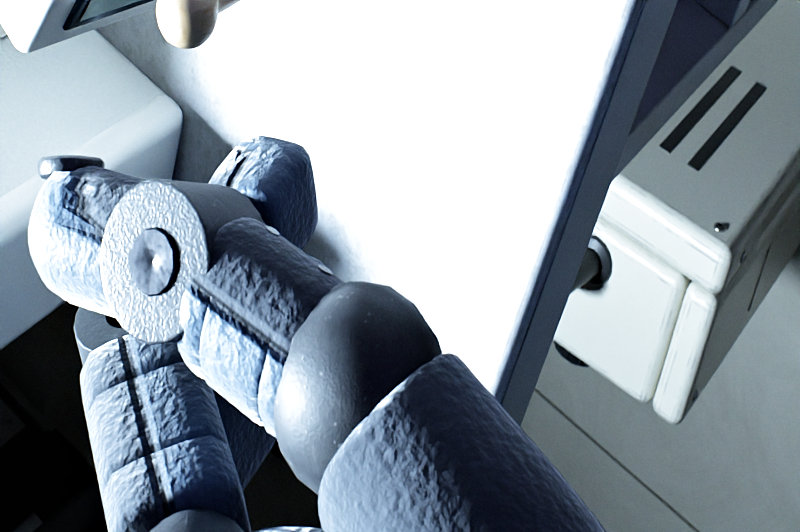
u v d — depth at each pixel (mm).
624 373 913
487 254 408
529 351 428
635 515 1499
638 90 401
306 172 248
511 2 381
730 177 909
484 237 407
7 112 427
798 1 1104
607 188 421
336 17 414
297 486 1769
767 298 1347
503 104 391
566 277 426
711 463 1431
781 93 999
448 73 398
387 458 176
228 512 191
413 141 411
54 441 1993
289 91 431
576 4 371
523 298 406
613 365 916
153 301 194
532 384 452
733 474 1420
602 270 896
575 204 396
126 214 196
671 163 905
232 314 189
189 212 193
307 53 424
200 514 187
